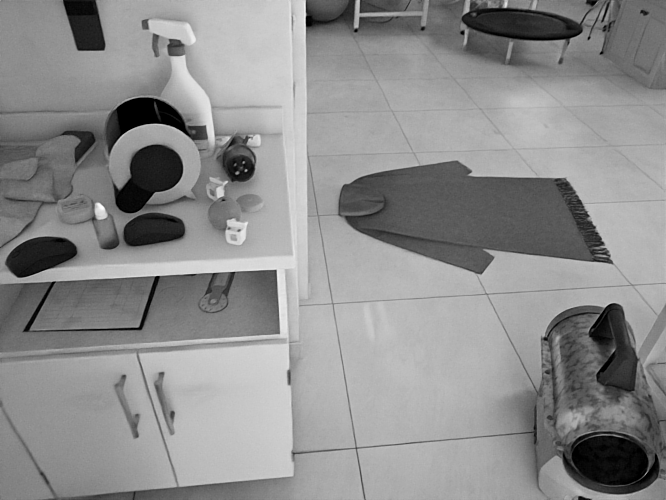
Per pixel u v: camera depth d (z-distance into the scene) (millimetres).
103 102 1149
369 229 2324
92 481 1233
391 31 4956
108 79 1120
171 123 951
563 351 1401
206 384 1063
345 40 4688
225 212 877
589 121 3346
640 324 1890
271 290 1123
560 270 2129
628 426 1125
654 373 1555
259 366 1047
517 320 1894
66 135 1104
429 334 1830
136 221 862
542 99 3635
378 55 4357
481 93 3704
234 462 1250
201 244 871
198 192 1003
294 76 1440
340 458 1449
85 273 826
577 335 1412
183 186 956
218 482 1296
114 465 1203
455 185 2650
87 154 1111
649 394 1352
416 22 5241
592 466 1258
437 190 2607
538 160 2900
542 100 3620
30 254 789
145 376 1029
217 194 969
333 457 1451
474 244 2236
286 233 901
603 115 3429
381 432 1516
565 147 3037
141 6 1041
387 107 3465
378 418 1554
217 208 879
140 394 1060
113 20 1051
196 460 1227
